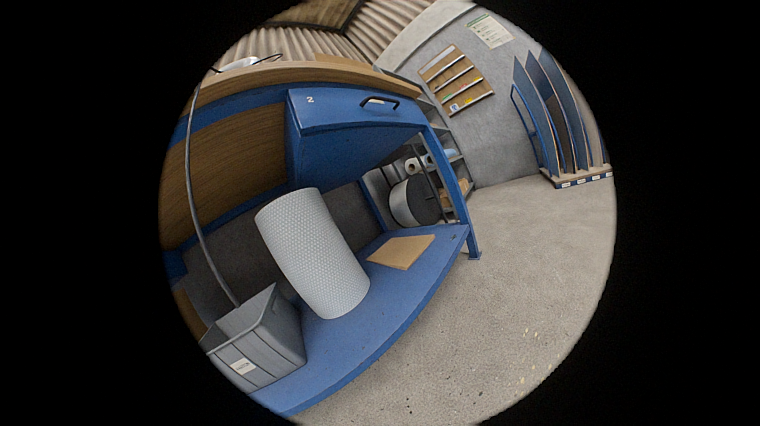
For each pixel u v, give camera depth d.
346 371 0.154
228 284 0.390
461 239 0.458
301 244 0.315
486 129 1.115
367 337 0.238
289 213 0.307
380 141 0.422
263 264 0.565
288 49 0.658
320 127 0.207
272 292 0.304
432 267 0.397
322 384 0.120
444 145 1.583
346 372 0.152
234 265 0.446
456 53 0.754
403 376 0.216
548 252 0.295
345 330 0.277
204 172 0.162
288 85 0.163
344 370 0.157
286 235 0.299
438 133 1.365
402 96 0.401
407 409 0.109
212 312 0.248
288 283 0.633
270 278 0.573
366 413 0.107
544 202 0.524
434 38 0.740
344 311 0.347
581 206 0.255
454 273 0.555
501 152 1.119
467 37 0.530
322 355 0.202
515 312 0.230
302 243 0.317
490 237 0.630
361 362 0.173
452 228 0.568
